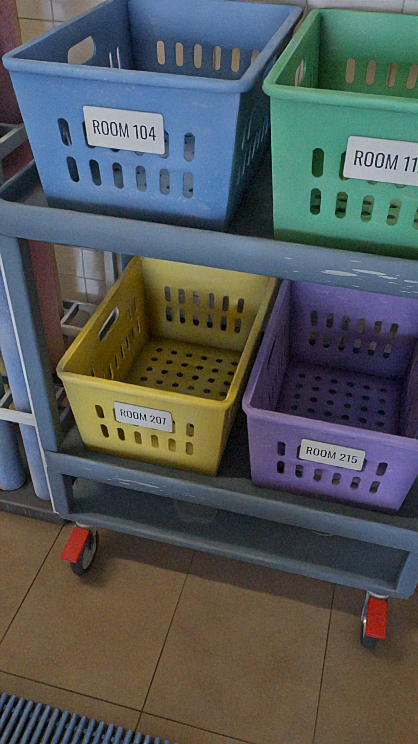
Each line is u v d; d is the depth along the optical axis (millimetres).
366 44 1017
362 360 1378
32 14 1215
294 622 1285
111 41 1030
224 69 1089
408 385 1291
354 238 816
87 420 1153
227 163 789
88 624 1273
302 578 1360
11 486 1459
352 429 990
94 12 965
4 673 1198
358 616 1298
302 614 1298
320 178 772
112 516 1287
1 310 1123
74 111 794
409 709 1164
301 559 1221
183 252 832
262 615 1295
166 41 1088
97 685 1184
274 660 1226
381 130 715
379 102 685
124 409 1100
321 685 1194
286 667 1217
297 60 848
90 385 1065
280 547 1240
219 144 775
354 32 1012
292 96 704
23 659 1218
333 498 1125
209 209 840
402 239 799
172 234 820
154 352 1436
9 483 1452
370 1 1064
